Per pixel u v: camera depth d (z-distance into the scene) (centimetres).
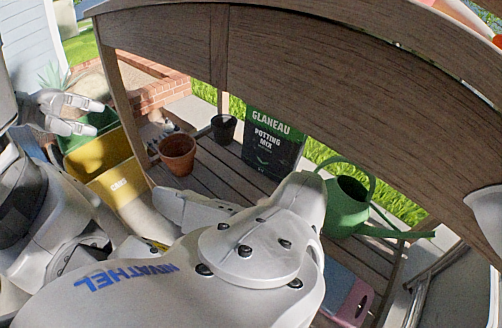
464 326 20.7
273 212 8.6
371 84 9.6
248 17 12.1
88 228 14.5
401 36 5.6
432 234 40.3
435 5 11.7
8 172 7.6
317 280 5.4
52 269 10.4
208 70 18.6
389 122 10.0
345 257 60.9
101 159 93.8
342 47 9.5
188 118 150.1
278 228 7.0
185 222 13.0
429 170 9.3
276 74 13.7
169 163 69.5
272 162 75.6
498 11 12.3
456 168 7.9
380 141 11.0
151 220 89.2
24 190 9.1
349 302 47.7
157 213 92.3
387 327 58.4
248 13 11.9
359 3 5.9
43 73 169.8
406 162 10.3
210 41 16.2
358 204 53.8
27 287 7.7
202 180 79.6
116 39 30.6
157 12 18.3
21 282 7.2
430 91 7.3
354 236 66.9
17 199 8.4
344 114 11.9
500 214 5.2
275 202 11.4
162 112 147.5
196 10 14.8
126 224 85.6
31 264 8.2
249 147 78.9
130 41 26.8
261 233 6.2
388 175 11.7
